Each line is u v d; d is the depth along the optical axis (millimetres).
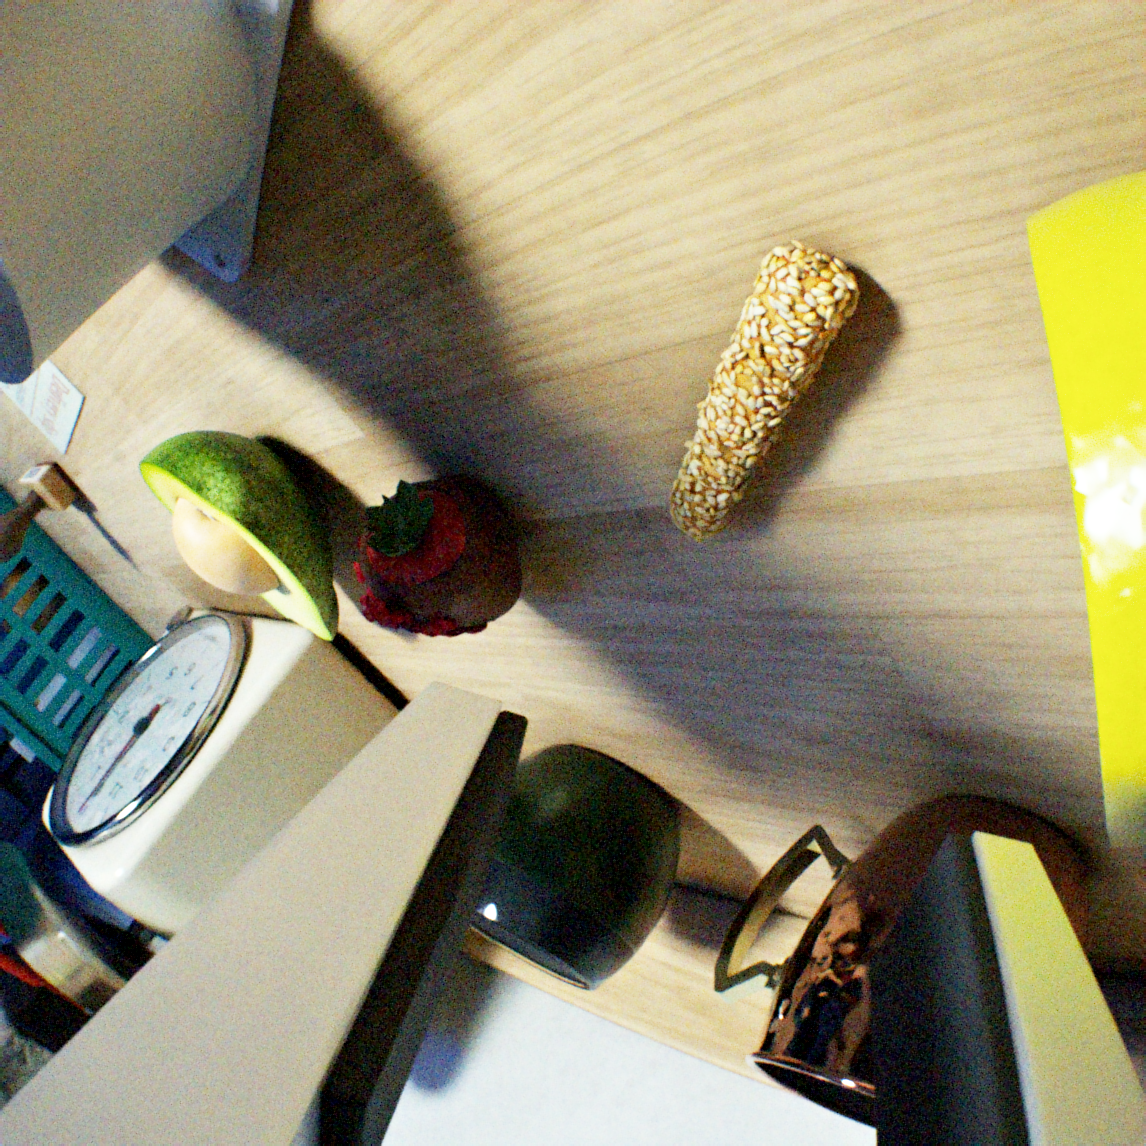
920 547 194
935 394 161
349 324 245
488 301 208
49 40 131
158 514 490
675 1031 422
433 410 256
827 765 295
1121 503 70
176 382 338
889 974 61
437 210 192
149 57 149
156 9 146
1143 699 72
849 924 239
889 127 125
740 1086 395
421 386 250
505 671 379
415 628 269
